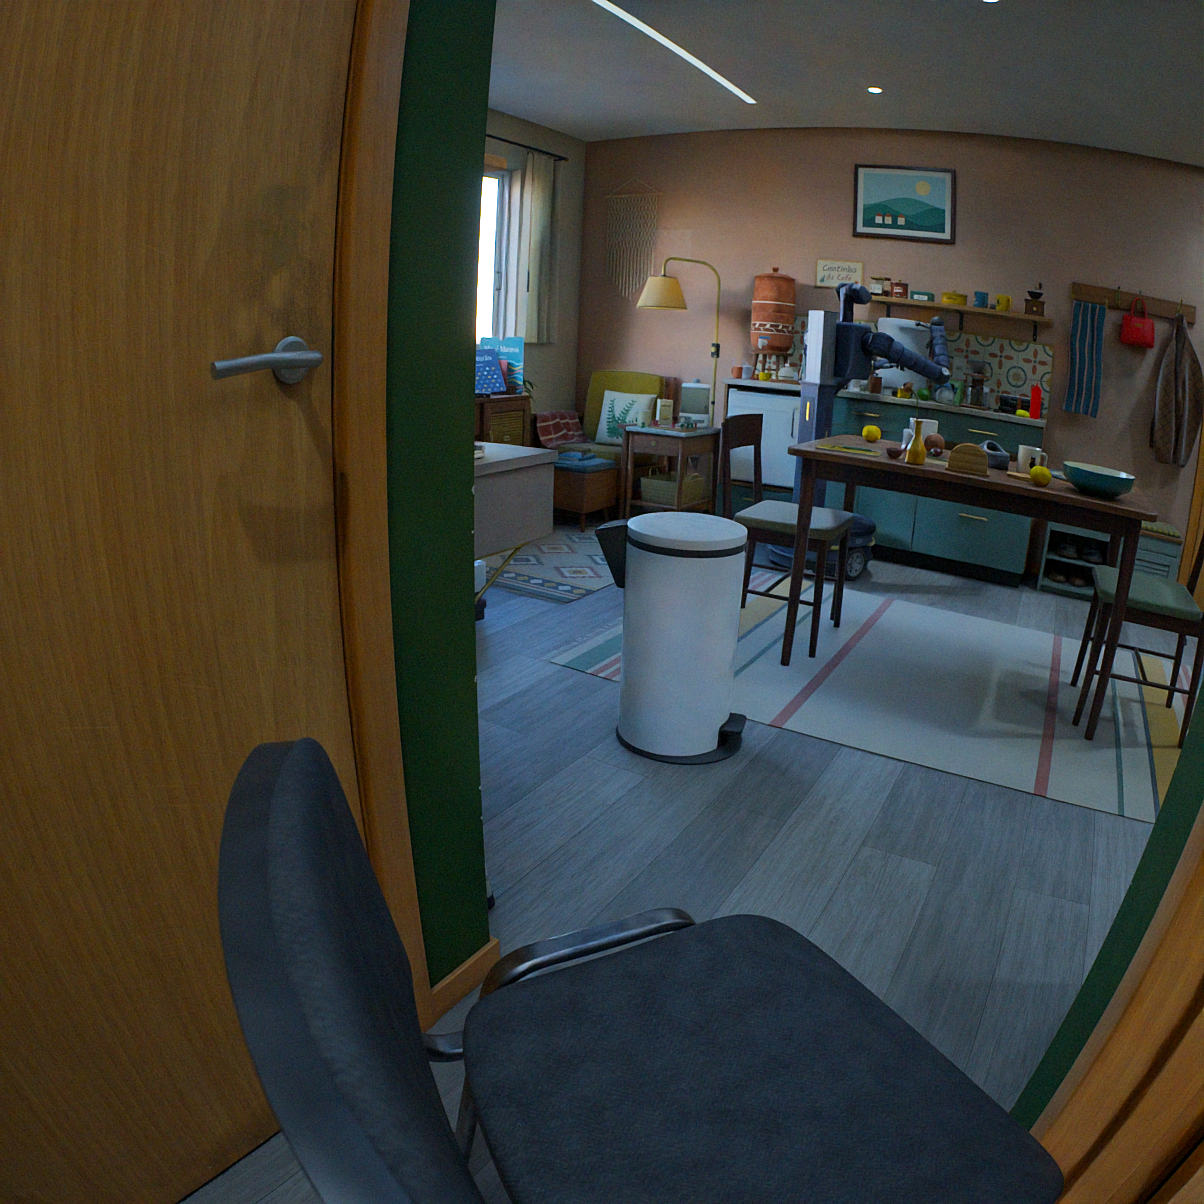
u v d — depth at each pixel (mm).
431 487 974
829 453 2384
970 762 2068
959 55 2481
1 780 542
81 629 604
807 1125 543
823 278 4258
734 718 2169
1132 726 2261
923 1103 562
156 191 557
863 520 3830
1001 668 2733
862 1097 572
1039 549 4018
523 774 1978
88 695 620
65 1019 603
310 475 810
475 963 1249
